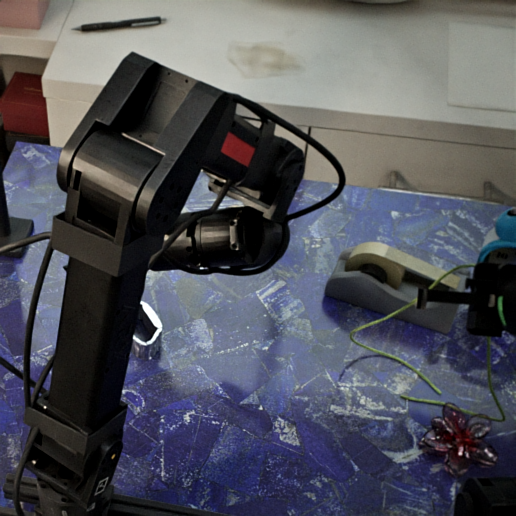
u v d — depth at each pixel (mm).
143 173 707
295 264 1210
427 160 1362
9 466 1044
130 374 1114
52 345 1143
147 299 1182
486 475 1020
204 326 1154
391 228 1243
